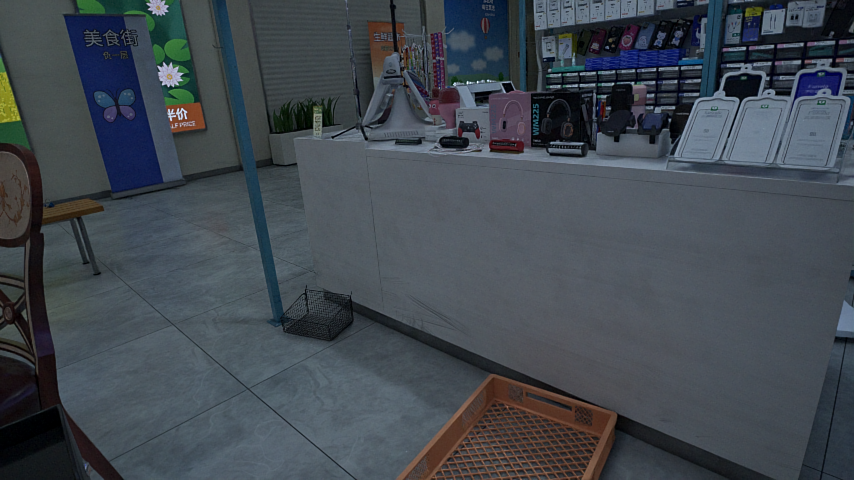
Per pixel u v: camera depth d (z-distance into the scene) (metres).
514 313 1.529
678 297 1.142
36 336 1.014
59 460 0.277
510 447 1.368
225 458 1.406
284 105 6.910
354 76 2.115
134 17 5.171
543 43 3.104
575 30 3.132
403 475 1.187
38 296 1.037
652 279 1.175
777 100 1.009
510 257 1.474
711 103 1.097
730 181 0.993
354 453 1.391
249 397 1.684
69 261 3.326
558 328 1.422
